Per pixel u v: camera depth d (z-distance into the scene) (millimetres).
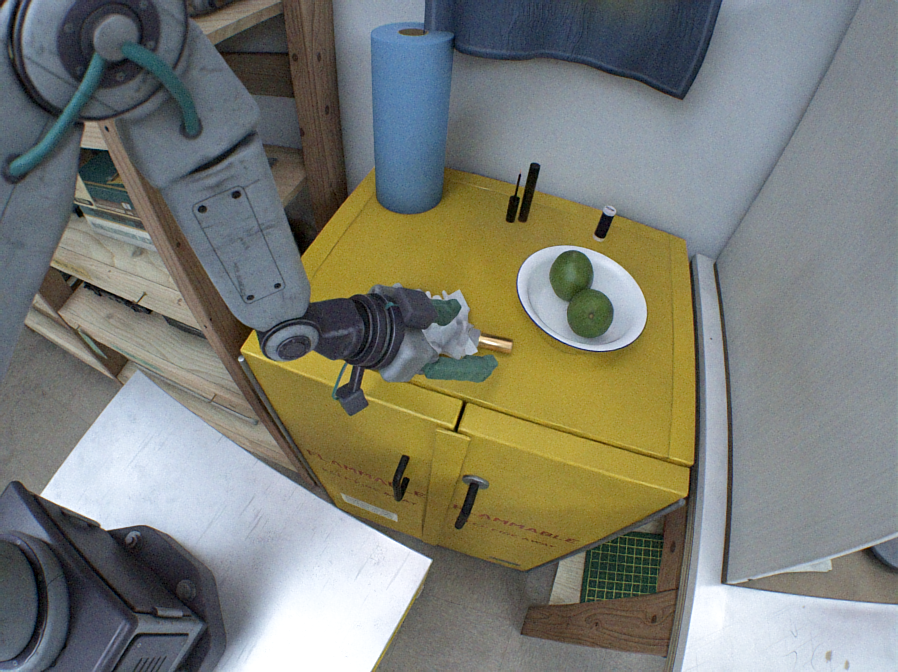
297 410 624
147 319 988
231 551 458
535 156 708
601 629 608
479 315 573
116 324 971
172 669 308
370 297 373
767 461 400
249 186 202
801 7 353
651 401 513
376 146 608
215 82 154
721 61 465
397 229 661
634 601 547
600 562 1009
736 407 507
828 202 379
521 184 764
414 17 569
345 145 812
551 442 481
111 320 977
